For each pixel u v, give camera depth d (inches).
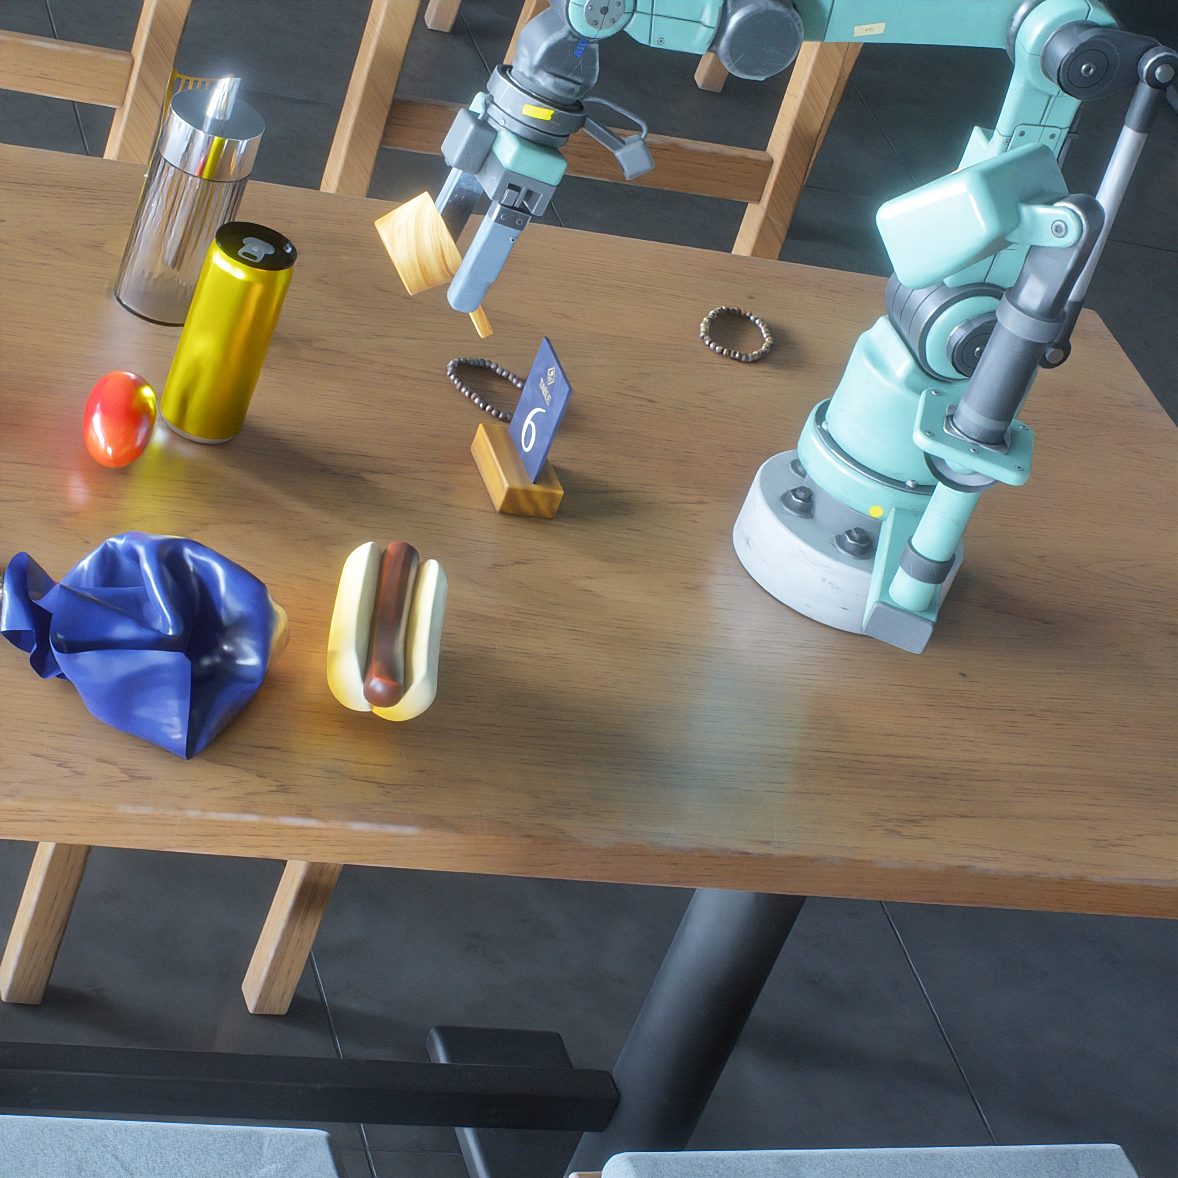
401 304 91.95
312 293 90.87
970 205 66.83
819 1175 85.40
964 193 66.82
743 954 96.87
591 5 74.26
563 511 85.96
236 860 117.55
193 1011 110.49
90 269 88.14
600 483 87.67
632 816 76.27
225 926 114.50
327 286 91.45
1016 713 85.10
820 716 82.09
